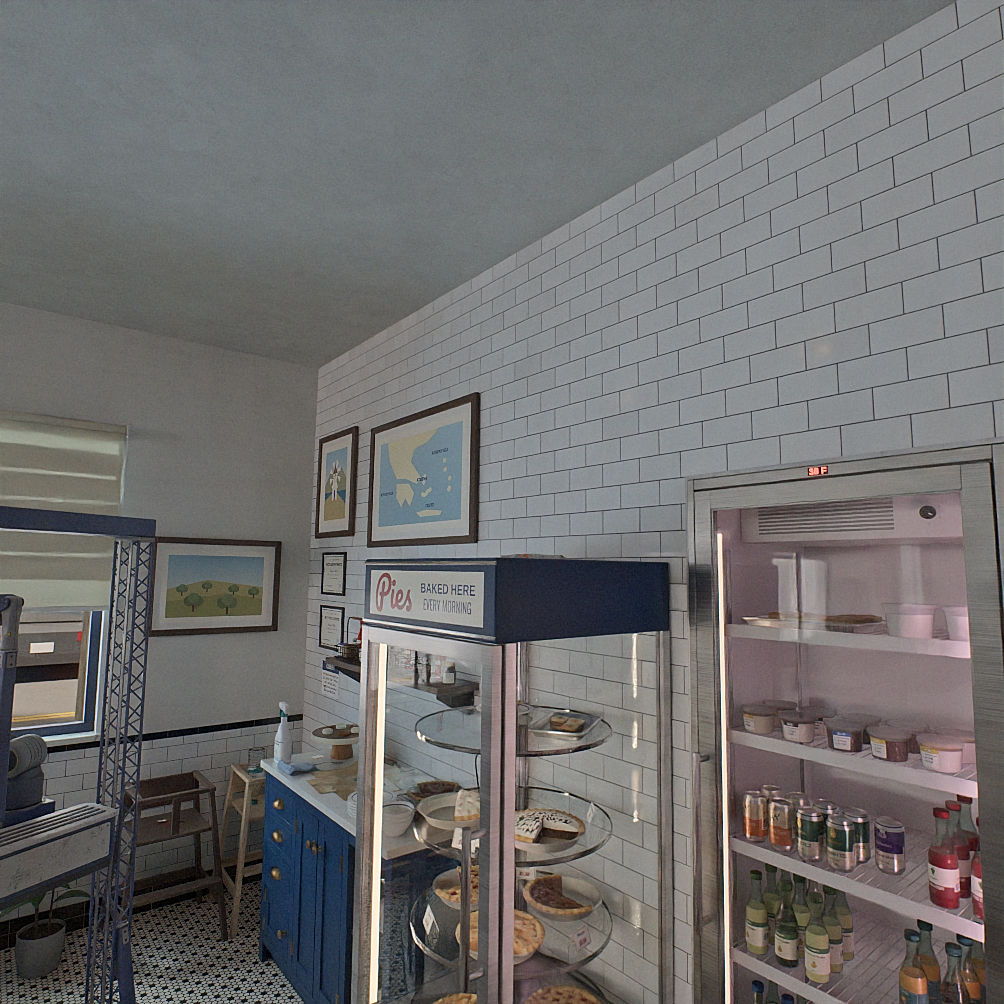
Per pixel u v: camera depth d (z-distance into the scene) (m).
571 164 2.030
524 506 2.440
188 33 1.531
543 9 1.460
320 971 2.424
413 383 3.173
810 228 1.640
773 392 1.687
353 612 3.485
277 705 3.817
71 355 3.290
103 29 1.516
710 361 1.846
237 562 3.725
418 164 2.039
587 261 2.277
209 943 3.028
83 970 2.789
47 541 3.150
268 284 2.919
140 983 2.714
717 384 1.822
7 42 1.551
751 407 1.733
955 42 1.403
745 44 1.547
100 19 1.488
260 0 1.440
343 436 3.724
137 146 1.953
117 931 1.916
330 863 2.438
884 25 1.480
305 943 2.559
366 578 1.983
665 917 1.768
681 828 1.796
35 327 3.199
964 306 1.357
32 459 3.140
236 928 3.090
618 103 1.757
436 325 3.047
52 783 3.095
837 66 1.608
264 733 3.756
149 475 3.480
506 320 2.621
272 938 2.809
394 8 1.461
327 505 3.823
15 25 1.501
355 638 3.270
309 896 2.562
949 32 1.415
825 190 1.616
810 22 1.478
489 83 1.691
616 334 2.141
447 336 2.963
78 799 3.157
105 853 1.883
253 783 3.256
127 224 2.406
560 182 2.126
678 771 1.819
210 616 3.608
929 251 1.418
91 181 2.133
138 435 3.461
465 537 2.676
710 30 1.509
